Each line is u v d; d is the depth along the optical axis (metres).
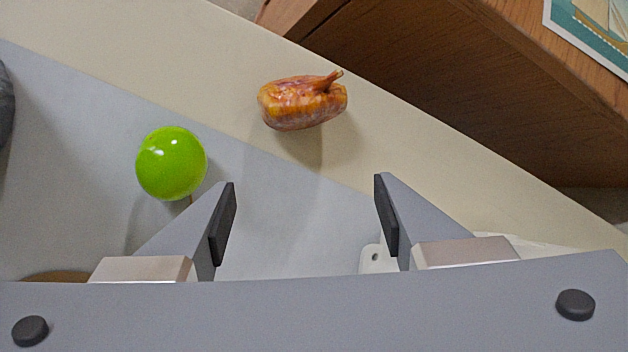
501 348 0.054
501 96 0.398
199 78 0.249
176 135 0.211
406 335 0.059
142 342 0.059
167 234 0.105
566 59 0.288
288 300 0.067
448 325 0.060
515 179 0.332
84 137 0.225
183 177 0.210
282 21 0.501
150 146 0.207
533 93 0.366
